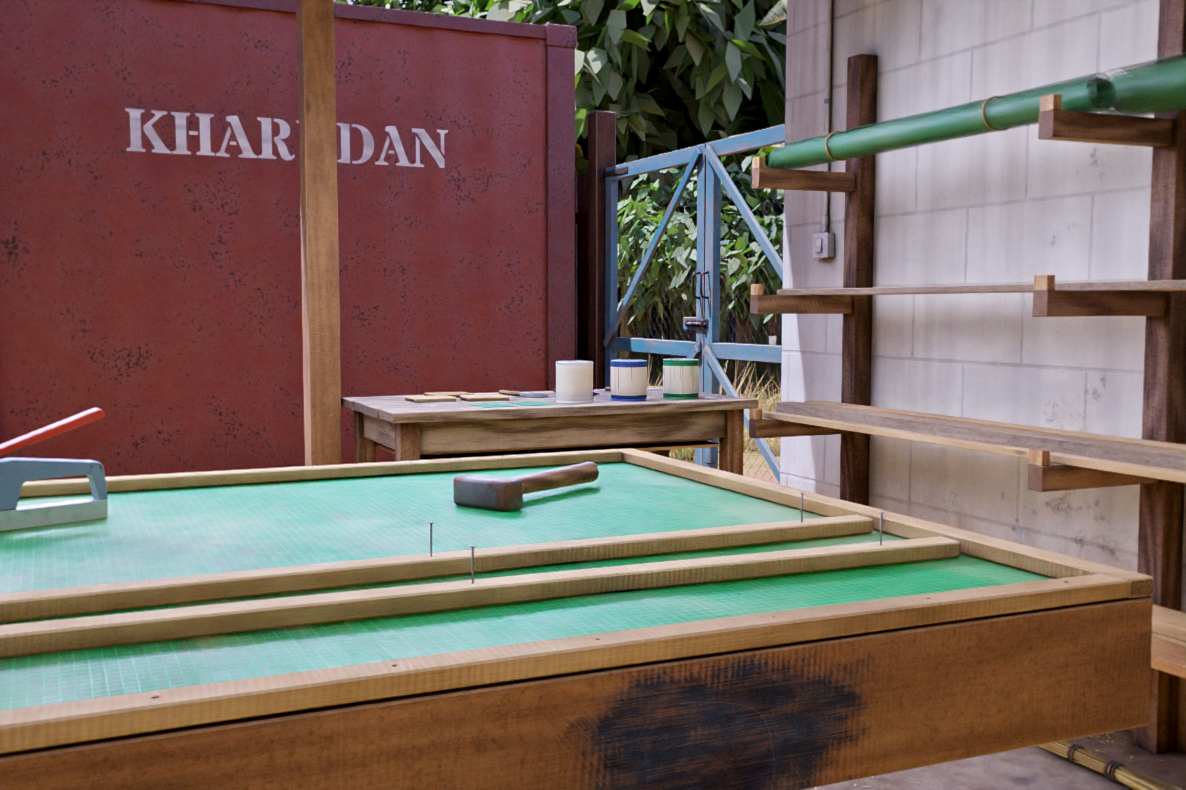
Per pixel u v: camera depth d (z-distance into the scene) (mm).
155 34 5605
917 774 2779
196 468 5801
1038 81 3284
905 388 3822
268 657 1001
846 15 4047
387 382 6154
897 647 1081
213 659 995
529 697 934
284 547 1461
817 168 4220
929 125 3158
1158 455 2629
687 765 997
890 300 3876
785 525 1489
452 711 908
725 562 1273
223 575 1211
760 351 5142
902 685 1086
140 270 5631
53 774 796
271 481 1972
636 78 16659
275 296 5893
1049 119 2681
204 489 1909
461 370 6329
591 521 1633
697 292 5623
